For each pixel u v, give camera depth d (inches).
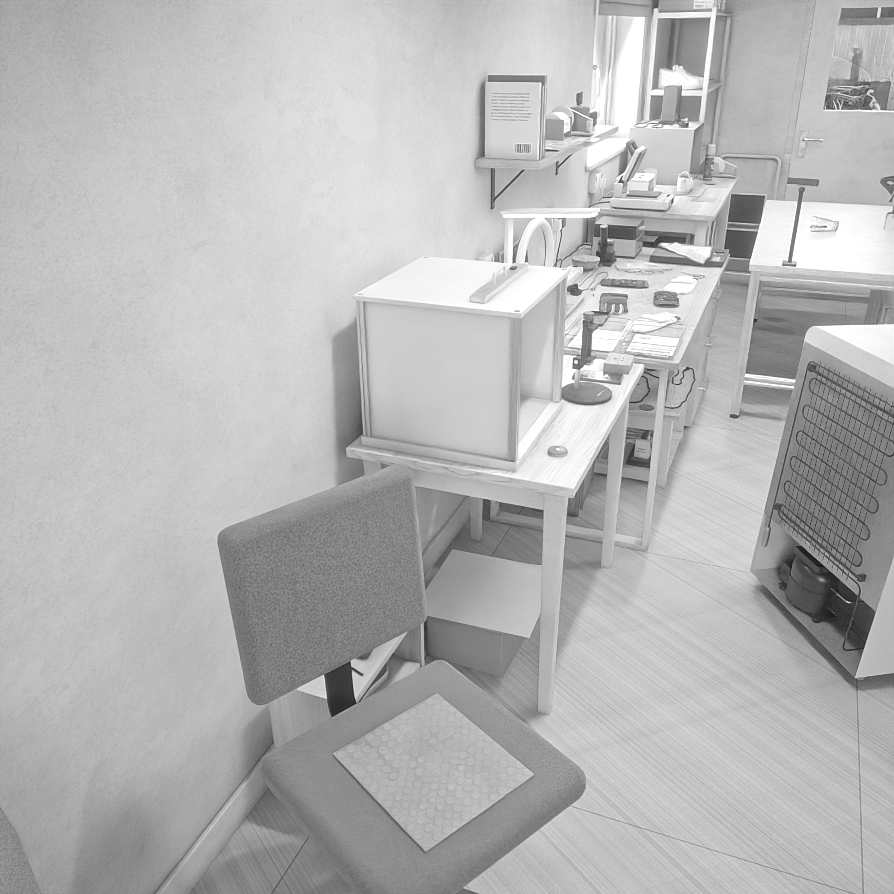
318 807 59.10
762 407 167.57
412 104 91.16
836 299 206.99
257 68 65.48
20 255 48.20
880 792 83.21
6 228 47.07
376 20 81.20
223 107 62.49
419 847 56.11
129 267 56.24
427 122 95.36
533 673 99.12
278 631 61.96
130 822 65.71
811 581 103.19
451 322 78.12
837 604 107.23
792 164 229.81
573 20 141.74
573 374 103.36
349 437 89.84
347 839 56.73
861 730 90.55
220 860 77.18
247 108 65.12
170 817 70.56
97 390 55.33
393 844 56.34
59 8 48.00
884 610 91.14
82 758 59.55
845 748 88.32
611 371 104.59
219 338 66.43
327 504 62.23
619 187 165.17
